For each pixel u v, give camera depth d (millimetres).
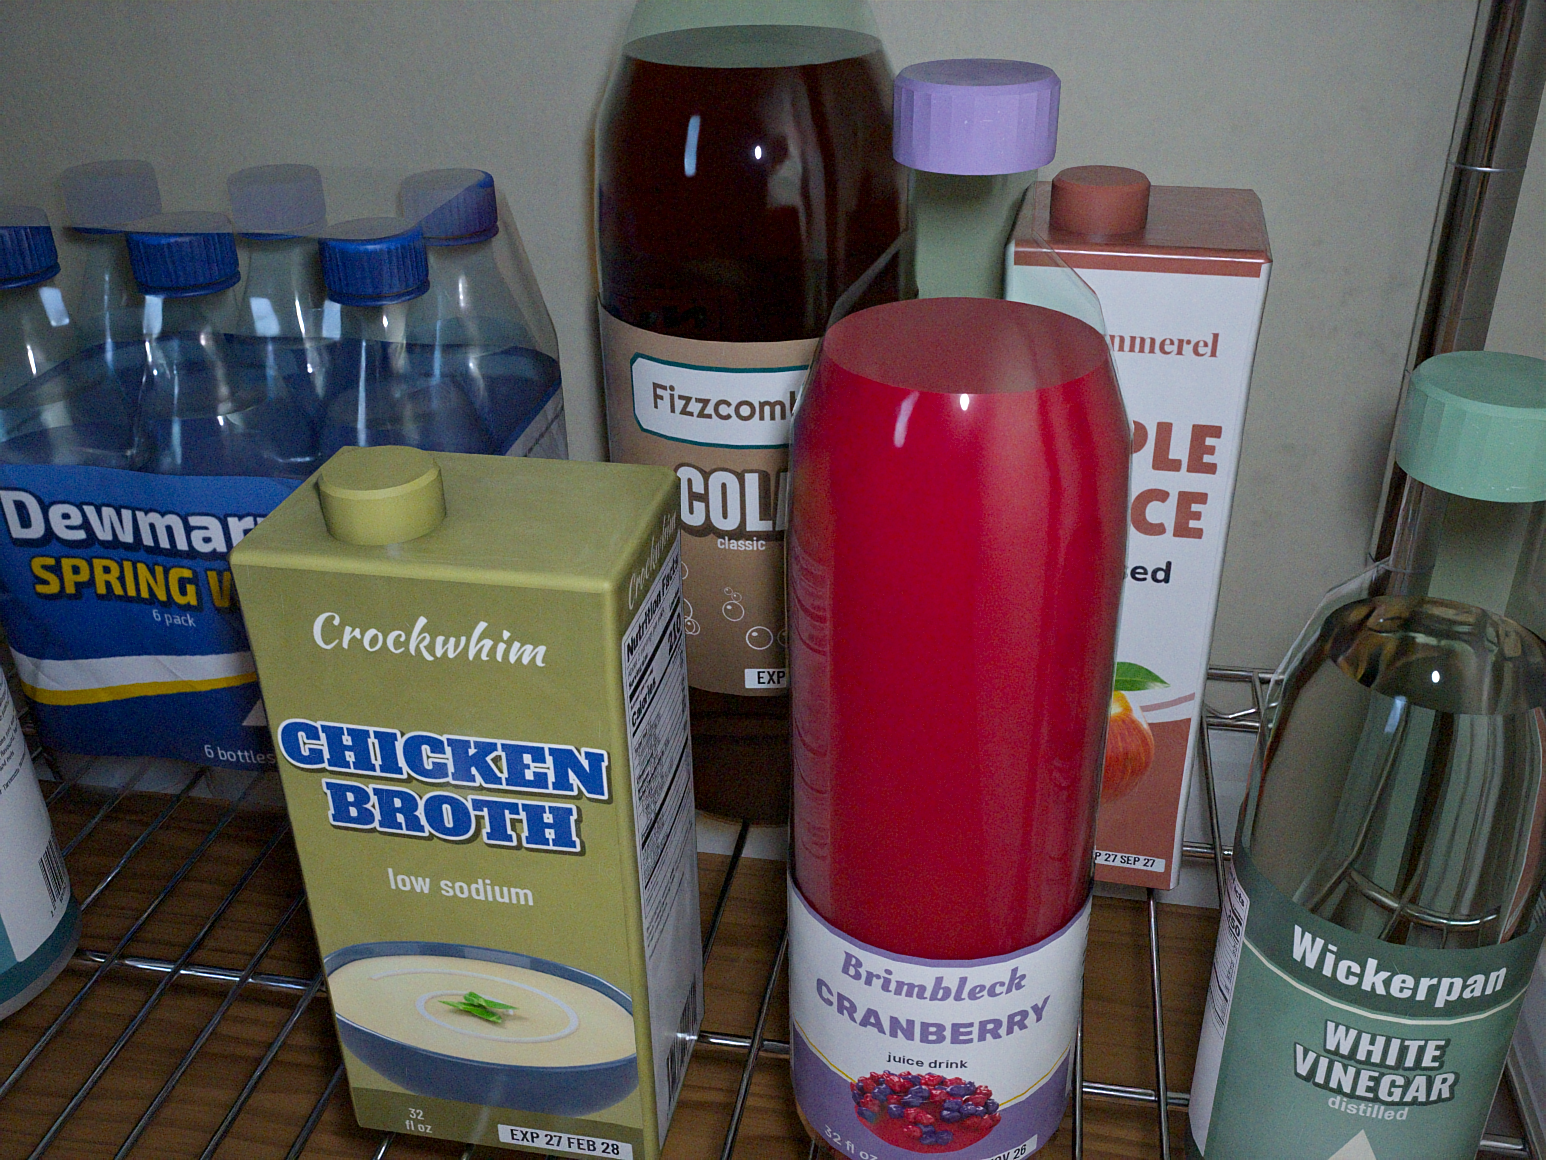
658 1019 387
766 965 669
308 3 584
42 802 473
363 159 611
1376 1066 318
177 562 489
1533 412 262
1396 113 529
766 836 727
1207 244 399
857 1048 368
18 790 451
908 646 306
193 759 533
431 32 580
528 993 377
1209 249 396
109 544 494
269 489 471
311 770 354
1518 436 264
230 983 479
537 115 588
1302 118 536
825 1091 386
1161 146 550
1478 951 300
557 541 328
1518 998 317
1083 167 423
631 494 349
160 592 498
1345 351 573
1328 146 539
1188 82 537
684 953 411
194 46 601
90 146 632
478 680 332
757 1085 608
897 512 294
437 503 334
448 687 334
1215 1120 359
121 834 761
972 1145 376
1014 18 538
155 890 722
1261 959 327
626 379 464
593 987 372
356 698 341
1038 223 420
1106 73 541
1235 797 665
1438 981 304
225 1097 608
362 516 325
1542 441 264
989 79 278
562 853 352
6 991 457
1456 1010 308
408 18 579
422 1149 583
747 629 484
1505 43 472
